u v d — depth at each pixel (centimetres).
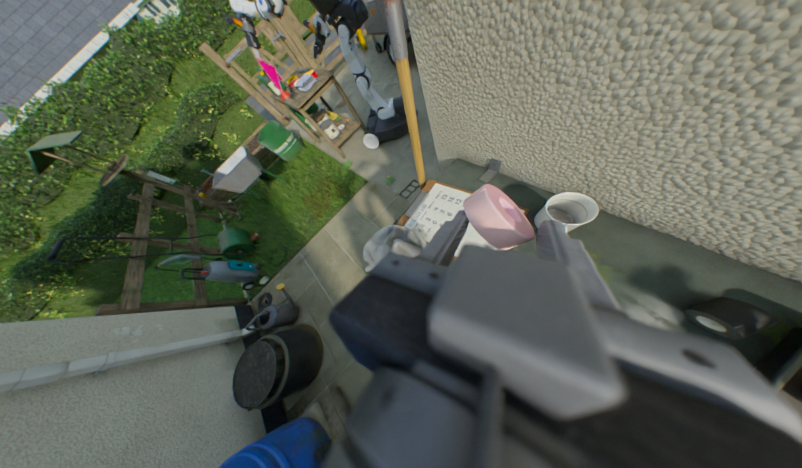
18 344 89.5
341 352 139.4
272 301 186.8
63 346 97.5
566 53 23.0
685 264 31.1
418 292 6.7
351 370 131.5
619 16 18.4
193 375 121.6
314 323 157.4
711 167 22.9
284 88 195.9
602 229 37.1
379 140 212.2
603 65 21.8
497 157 46.4
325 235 194.4
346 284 161.0
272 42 270.2
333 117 239.6
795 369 22.0
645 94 21.5
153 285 302.9
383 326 5.5
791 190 20.3
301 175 250.5
